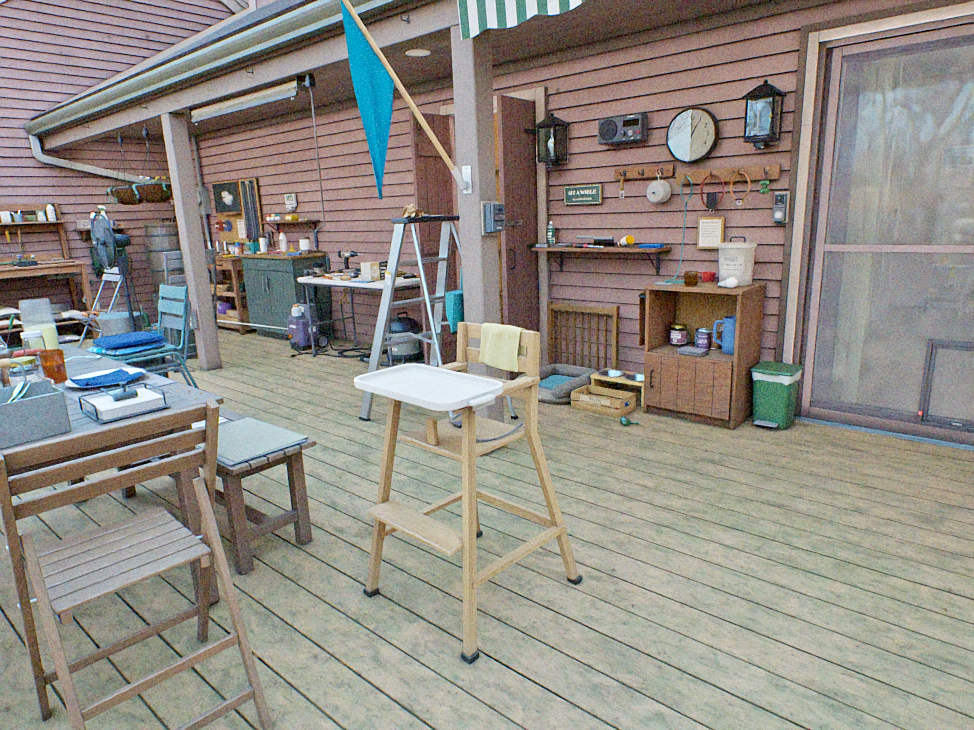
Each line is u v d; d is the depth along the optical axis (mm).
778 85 3424
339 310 6527
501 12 2528
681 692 1683
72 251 7399
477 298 3187
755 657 1802
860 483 2852
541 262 4675
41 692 1610
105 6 7326
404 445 3544
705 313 3918
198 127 7065
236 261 6916
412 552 2428
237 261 6924
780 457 3171
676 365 3689
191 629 2025
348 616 2065
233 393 4735
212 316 5435
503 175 4219
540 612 2038
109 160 7567
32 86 6902
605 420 3816
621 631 1932
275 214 6960
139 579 1490
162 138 7877
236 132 7080
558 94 4330
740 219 3703
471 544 1812
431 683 1752
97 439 1349
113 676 1829
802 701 1637
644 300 3825
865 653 1799
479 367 3280
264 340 6725
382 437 3685
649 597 2094
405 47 3275
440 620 2019
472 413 1795
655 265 4119
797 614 1978
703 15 3553
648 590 2137
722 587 2131
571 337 4673
